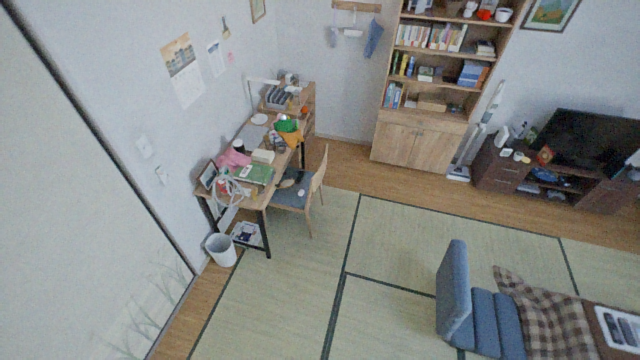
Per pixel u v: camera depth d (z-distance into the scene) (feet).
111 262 4.752
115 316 5.085
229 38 6.538
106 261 4.651
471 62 7.475
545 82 7.828
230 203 6.122
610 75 7.299
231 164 6.795
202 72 5.863
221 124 6.972
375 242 8.171
